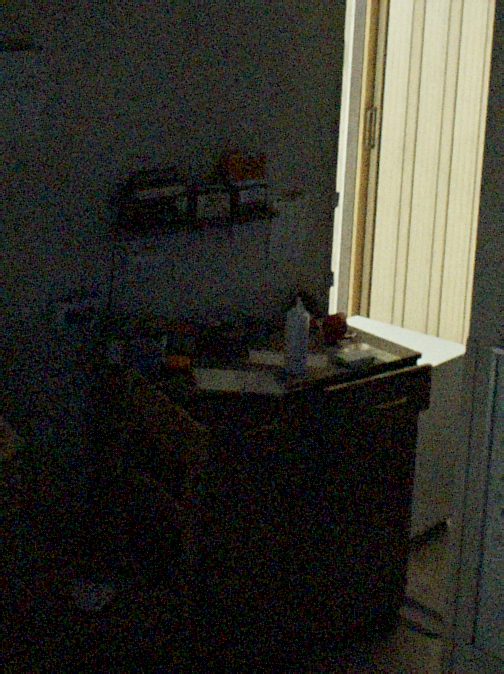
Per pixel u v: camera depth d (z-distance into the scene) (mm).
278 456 3859
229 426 3730
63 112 3725
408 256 6192
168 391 3751
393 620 4313
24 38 3615
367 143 6222
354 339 4236
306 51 4196
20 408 3812
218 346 4011
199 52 3959
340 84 4300
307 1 4164
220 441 3721
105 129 3815
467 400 2016
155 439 3754
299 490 3932
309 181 4297
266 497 3868
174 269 4044
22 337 3775
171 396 3706
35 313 3786
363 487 4097
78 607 3411
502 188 1936
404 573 4266
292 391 3847
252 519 3851
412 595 4512
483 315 1982
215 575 3805
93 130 3792
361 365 4027
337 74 4288
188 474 3377
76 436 3941
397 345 4204
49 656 3046
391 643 4234
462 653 2072
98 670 4020
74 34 3703
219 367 3955
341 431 3924
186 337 3999
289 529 3941
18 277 3733
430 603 4470
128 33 3804
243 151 4120
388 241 6306
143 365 3788
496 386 1960
